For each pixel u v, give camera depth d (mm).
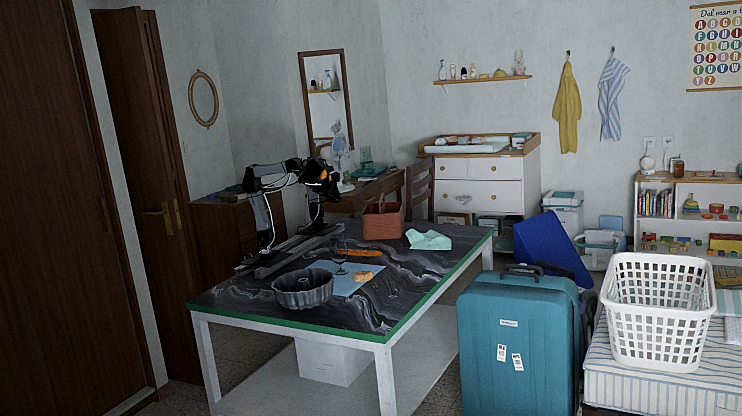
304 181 2678
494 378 2449
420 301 2343
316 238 3142
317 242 3151
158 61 3829
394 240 3104
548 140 4807
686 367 2095
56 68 2634
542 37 4608
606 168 4652
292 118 4134
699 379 2082
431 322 3236
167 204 2982
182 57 4025
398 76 5282
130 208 2959
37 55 2556
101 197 2827
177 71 3991
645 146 4463
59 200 2672
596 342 2396
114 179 2870
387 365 2132
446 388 3016
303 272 2536
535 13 4584
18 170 2504
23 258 2538
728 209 4304
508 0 4652
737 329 2339
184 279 3082
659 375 2126
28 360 2575
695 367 2106
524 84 4770
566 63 4510
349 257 2916
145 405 3129
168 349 3302
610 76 4379
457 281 4351
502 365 2414
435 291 2476
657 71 4295
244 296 2563
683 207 4448
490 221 5006
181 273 3080
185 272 3064
